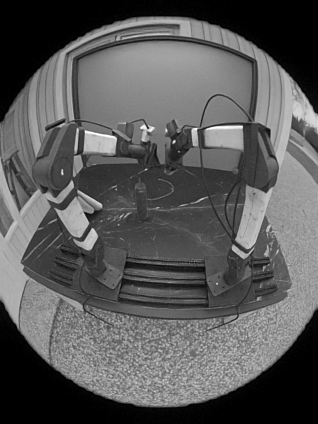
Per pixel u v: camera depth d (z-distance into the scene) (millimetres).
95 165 1172
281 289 422
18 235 1001
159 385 582
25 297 881
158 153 1108
